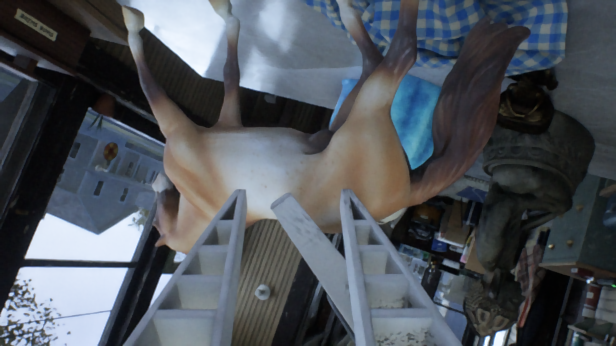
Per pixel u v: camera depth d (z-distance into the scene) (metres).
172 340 0.135
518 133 0.701
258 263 3.388
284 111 2.739
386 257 0.155
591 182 2.575
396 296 0.146
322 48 0.749
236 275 0.153
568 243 2.581
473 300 0.740
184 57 1.088
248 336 3.289
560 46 0.454
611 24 0.446
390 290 0.144
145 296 2.493
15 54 1.230
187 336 0.134
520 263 4.278
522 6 0.465
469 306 0.747
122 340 2.410
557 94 0.624
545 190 0.692
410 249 7.905
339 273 0.188
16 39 1.067
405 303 0.147
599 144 0.740
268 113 3.303
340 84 0.891
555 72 0.570
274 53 0.850
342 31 0.664
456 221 6.502
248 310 3.330
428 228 7.387
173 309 0.131
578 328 2.837
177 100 2.248
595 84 0.565
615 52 0.488
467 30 0.480
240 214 0.169
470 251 6.114
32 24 1.105
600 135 0.705
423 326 0.132
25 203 1.588
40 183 1.638
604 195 2.363
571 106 0.644
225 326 0.128
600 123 0.665
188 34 0.914
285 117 2.728
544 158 0.677
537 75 0.544
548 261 2.962
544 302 4.012
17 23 1.072
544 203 0.719
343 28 0.607
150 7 0.840
